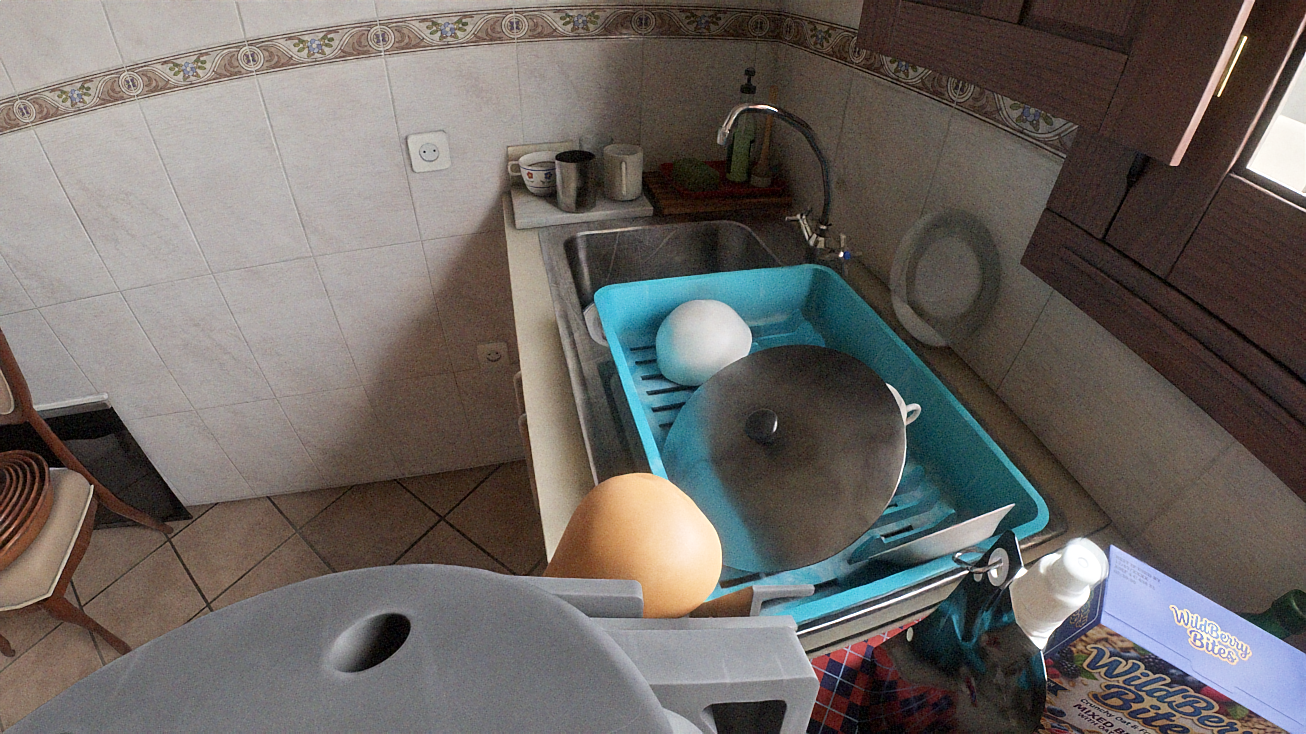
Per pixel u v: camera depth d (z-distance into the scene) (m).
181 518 1.411
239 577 1.300
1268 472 0.326
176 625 1.163
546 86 0.996
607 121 1.074
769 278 0.714
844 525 0.405
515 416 1.559
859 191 0.881
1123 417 0.469
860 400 0.462
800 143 1.039
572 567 0.199
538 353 0.694
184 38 0.746
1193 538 0.395
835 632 0.415
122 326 1.043
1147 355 0.419
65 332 1.001
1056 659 0.244
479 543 1.449
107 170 0.833
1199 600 0.218
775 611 0.424
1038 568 0.194
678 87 1.059
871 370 0.482
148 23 0.709
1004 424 0.604
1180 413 0.406
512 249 0.912
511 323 1.345
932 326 0.759
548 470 0.548
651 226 0.986
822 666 0.388
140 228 0.925
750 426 0.461
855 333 0.666
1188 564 0.399
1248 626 0.201
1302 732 0.156
